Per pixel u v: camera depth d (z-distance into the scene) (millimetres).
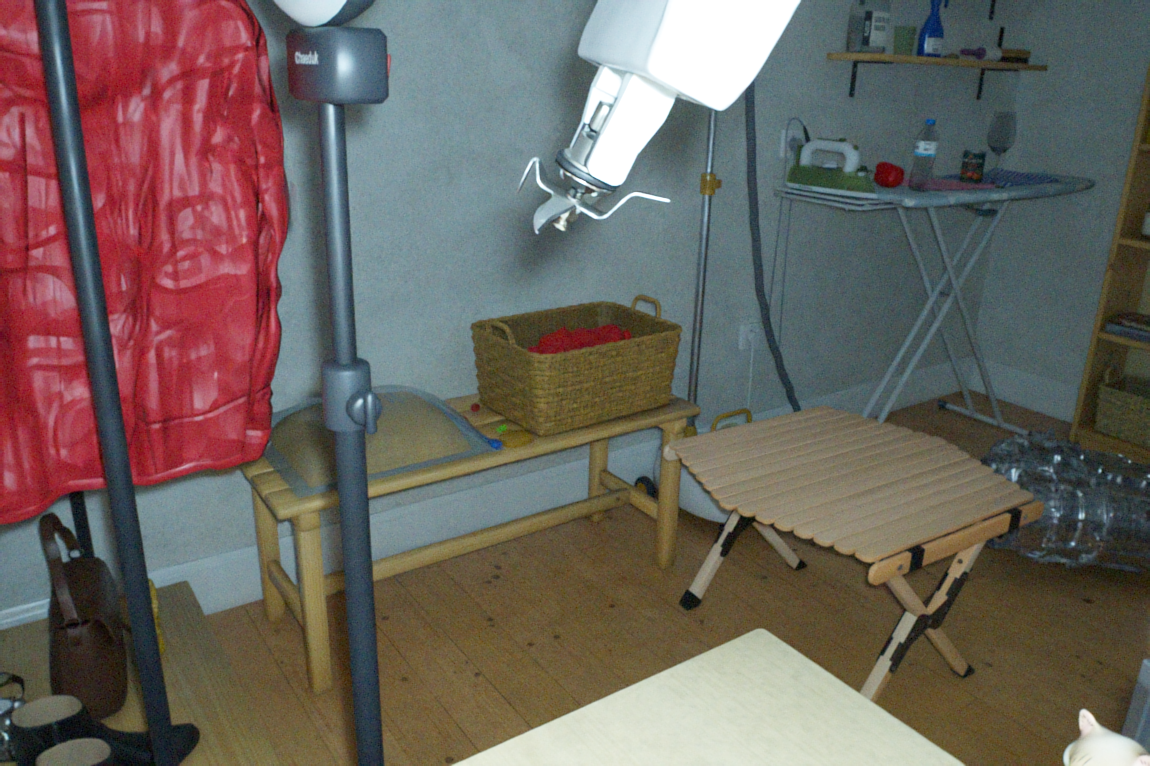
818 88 2733
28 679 1619
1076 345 3329
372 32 601
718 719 494
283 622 2037
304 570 1704
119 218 1060
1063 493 2218
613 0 443
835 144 2450
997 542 2248
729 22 316
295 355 2018
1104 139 3121
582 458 2608
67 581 1581
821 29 2669
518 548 2385
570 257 2379
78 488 1113
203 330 1113
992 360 3624
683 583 2245
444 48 2012
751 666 539
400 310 2137
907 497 1770
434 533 2360
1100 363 3042
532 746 470
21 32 919
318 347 2045
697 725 489
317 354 2048
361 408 683
